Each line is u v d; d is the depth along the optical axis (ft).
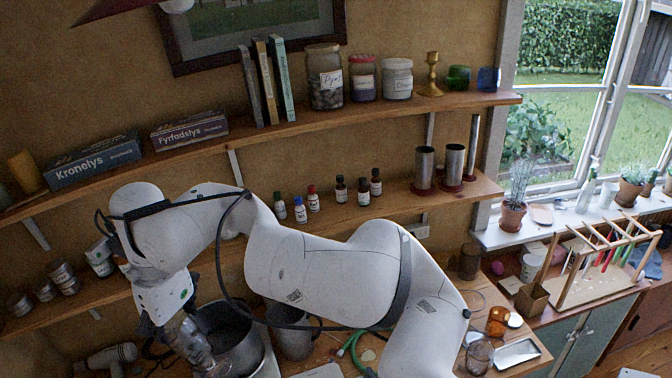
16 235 2.798
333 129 3.327
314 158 3.484
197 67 2.471
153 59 2.338
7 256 2.882
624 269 5.211
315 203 3.530
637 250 5.686
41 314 2.943
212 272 4.006
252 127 2.668
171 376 3.887
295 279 1.279
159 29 2.156
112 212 1.416
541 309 4.640
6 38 1.770
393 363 1.353
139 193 1.453
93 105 2.387
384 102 2.889
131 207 1.412
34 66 1.992
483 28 2.977
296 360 3.934
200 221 1.483
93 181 2.338
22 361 3.150
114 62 2.234
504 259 5.368
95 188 2.344
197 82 2.597
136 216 1.381
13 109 2.120
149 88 2.481
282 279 1.294
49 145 2.436
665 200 5.475
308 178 3.621
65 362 3.946
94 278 3.200
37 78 2.059
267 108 2.612
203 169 3.157
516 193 4.505
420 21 2.792
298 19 2.478
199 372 3.485
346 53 2.833
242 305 3.587
